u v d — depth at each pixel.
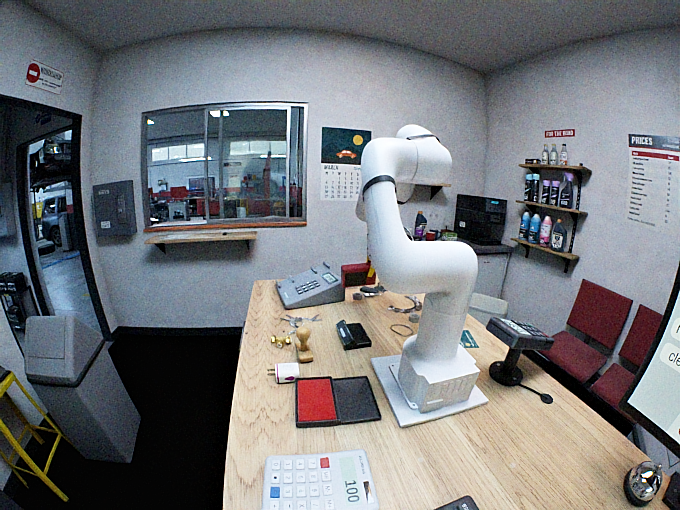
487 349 0.540
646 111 0.580
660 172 0.604
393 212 0.345
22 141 1.060
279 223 1.951
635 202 0.831
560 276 1.493
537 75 1.369
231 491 0.224
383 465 0.281
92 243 1.547
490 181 2.210
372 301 0.818
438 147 0.405
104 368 0.852
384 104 1.872
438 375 0.362
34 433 0.510
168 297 1.914
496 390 0.403
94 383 0.730
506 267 2.026
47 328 0.606
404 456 0.294
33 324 0.575
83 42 0.855
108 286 1.741
